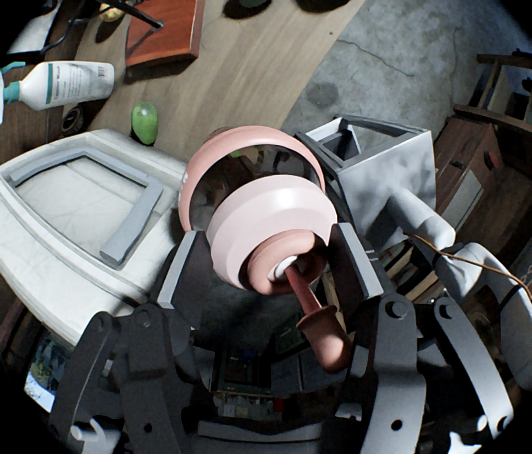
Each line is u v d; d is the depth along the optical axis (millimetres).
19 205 68
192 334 2604
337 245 72
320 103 969
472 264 199
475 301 715
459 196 815
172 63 249
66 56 145
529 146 332
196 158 101
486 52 469
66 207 132
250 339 2627
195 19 182
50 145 145
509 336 73
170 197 264
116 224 168
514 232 565
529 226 442
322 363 53
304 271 97
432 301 732
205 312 2142
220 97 297
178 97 288
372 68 824
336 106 975
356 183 438
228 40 237
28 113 125
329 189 984
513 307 89
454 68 693
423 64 745
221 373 2309
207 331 2490
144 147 305
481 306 654
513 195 609
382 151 396
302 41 242
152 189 226
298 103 971
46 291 61
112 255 129
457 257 222
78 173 179
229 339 2646
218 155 95
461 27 438
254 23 220
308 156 115
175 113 305
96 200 170
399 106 942
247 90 293
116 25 164
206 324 2345
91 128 288
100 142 233
